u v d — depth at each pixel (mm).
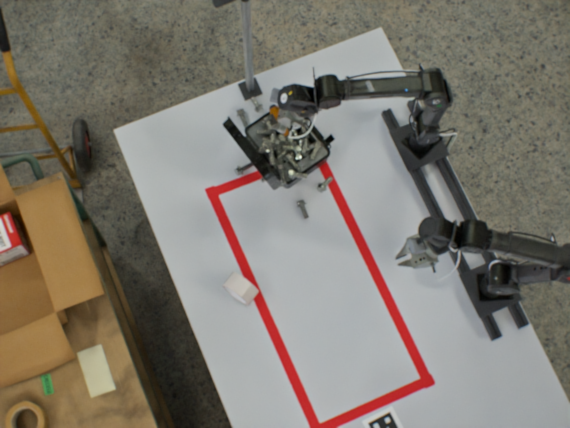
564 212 3624
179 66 3811
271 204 2817
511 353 2683
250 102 2914
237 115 2877
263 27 3861
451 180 2806
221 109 2908
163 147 2872
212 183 2837
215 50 3831
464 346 2690
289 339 2698
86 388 2562
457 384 2658
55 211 2555
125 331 2991
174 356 3467
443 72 3799
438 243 2291
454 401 2644
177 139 2879
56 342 2486
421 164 2814
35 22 3873
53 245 2532
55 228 2543
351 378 2665
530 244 2287
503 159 3689
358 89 2384
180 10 3886
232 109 2908
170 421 3236
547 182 3660
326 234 2790
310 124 2846
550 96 3768
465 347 2689
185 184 2837
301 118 2486
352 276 2752
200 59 3819
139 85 3787
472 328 2705
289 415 2635
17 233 2572
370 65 2950
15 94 3778
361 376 2666
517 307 2693
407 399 2647
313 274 2754
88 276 2512
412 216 2805
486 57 3819
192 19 3873
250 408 2641
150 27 3863
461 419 2630
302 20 3870
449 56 3820
